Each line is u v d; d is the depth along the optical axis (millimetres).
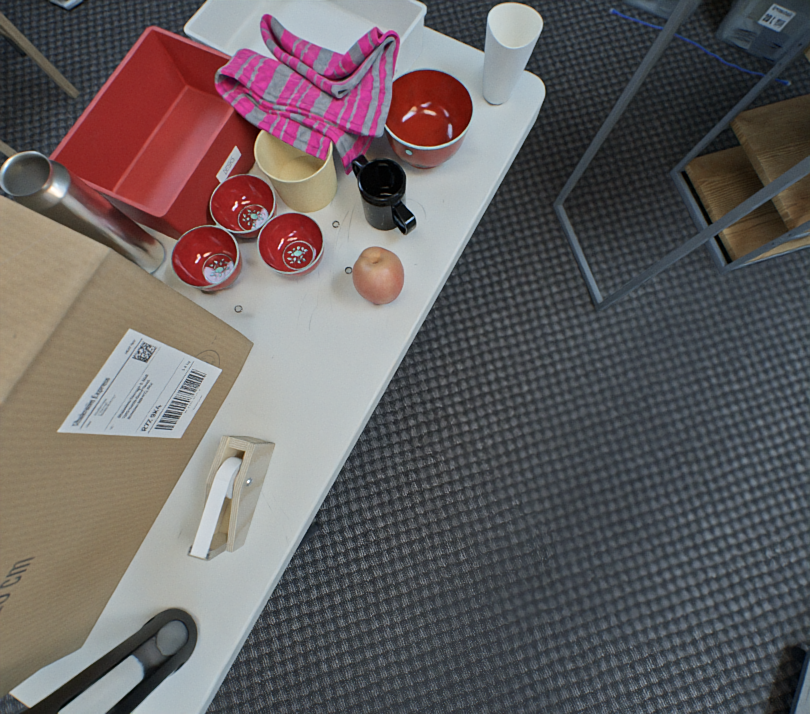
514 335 1266
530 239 1339
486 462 1181
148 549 441
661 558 1125
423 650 1074
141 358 312
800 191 1090
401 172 467
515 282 1305
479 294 1296
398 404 1218
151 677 340
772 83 1480
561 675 1062
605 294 1297
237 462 403
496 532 1139
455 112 526
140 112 523
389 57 490
